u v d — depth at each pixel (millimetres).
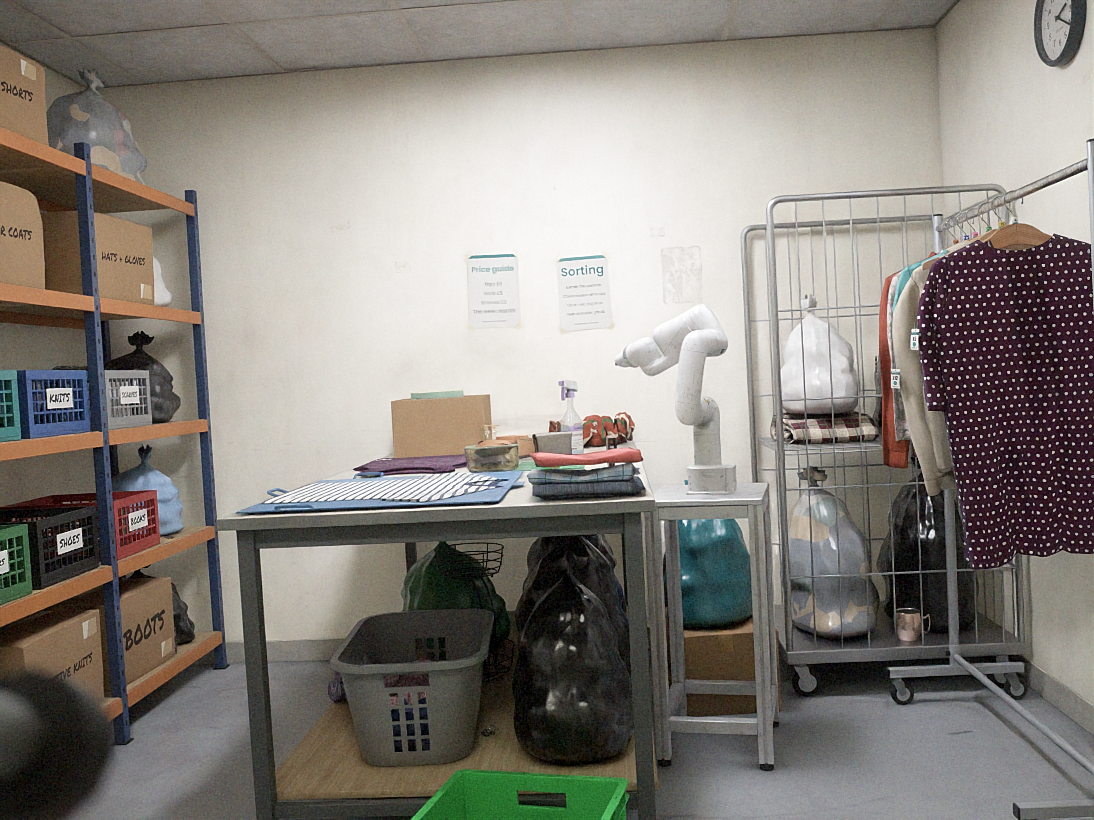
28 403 2941
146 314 3690
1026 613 3460
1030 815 2262
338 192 4229
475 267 4205
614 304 4180
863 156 4101
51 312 3687
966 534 2695
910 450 4133
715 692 3252
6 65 2929
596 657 2468
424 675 2880
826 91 4100
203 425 4160
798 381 3632
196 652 3969
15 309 3490
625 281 4175
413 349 4235
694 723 2914
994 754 2885
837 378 3546
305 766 2549
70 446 3120
